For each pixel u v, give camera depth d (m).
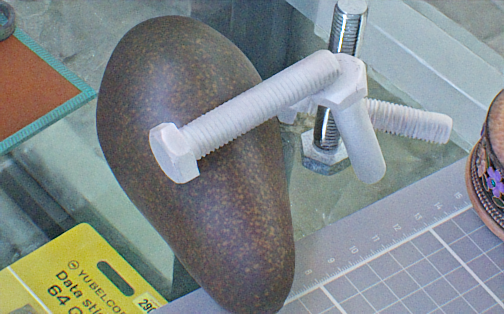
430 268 0.464
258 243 0.421
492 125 0.463
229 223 0.423
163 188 0.430
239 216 0.423
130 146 0.436
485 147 0.466
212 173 0.426
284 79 0.431
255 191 0.428
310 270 0.458
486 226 0.481
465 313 0.450
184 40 0.446
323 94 0.442
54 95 0.509
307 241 0.467
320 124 0.486
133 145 0.435
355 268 0.460
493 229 0.463
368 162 0.482
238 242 0.421
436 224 0.479
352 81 0.442
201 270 0.429
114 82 0.444
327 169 0.492
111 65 0.452
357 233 0.473
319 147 0.493
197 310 0.440
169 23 0.455
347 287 0.454
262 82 0.462
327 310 0.445
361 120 0.462
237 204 0.424
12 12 0.532
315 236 0.470
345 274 0.458
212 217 0.424
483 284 0.460
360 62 0.448
